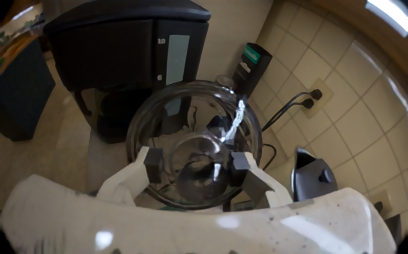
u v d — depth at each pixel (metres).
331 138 0.299
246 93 0.495
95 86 0.194
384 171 0.144
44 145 0.930
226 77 0.485
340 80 0.253
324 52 0.277
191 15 0.159
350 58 0.210
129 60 0.185
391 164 0.127
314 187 0.148
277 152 0.465
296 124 0.416
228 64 0.567
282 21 0.376
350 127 0.243
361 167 0.209
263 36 0.489
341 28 0.204
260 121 0.538
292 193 0.151
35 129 0.959
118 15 0.125
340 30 0.209
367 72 0.176
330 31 0.237
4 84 0.385
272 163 0.432
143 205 0.280
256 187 0.074
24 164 0.696
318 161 0.183
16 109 0.617
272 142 0.488
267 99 0.531
